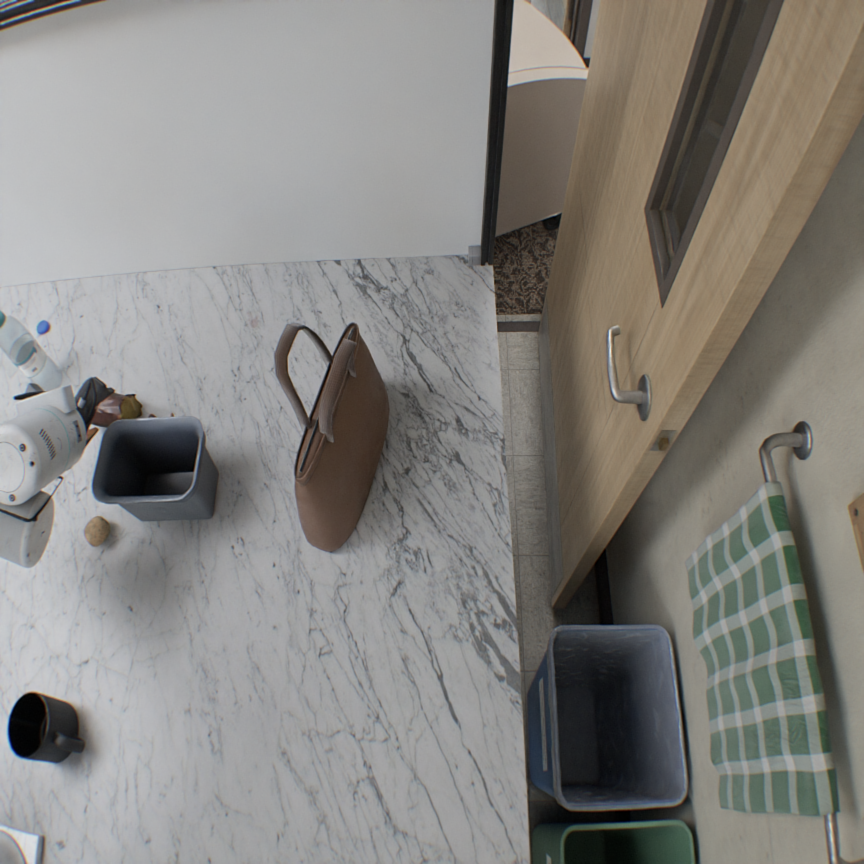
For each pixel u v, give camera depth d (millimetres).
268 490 1046
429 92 958
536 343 2160
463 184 1110
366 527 1007
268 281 1256
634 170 988
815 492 694
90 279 1295
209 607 961
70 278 1298
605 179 1193
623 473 1033
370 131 1017
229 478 1060
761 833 780
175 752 864
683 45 747
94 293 1275
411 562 977
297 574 978
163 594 973
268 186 1111
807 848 657
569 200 1592
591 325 1307
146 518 1015
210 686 906
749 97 566
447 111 986
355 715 880
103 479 931
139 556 1004
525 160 1935
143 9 825
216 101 962
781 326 776
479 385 1117
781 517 671
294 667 914
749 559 741
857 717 585
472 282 1225
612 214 1137
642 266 944
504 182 1976
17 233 1175
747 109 572
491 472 1038
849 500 623
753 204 566
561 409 1655
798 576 639
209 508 1003
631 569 1468
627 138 1030
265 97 960
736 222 606
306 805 828
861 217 591
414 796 828
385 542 994
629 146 1017
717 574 828
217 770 852
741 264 596
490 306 1195
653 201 889
